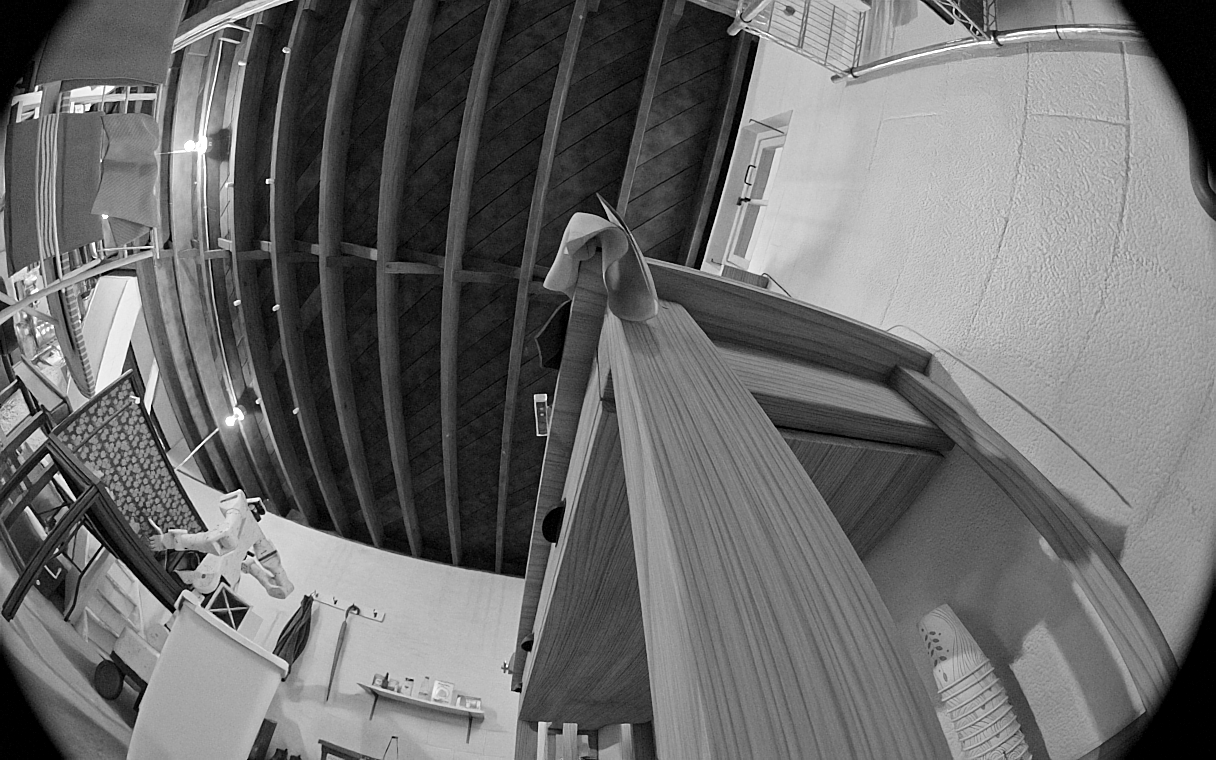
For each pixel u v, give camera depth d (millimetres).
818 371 450
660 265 411
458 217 1638
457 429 2477
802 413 357
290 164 1469
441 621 2481
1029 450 270
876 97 559
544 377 2290
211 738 224
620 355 275
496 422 2452
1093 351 176
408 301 2012
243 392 2222
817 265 842
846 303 722
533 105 1514
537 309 2072
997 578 266
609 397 341
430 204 1741
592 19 1276
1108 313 149
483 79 1330
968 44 237
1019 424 293
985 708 146
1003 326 331
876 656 78
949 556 362
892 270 580
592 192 1755
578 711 944
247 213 1560
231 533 1067
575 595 488
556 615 523
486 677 2164
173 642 301
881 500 418
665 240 1888
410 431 2483
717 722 63
